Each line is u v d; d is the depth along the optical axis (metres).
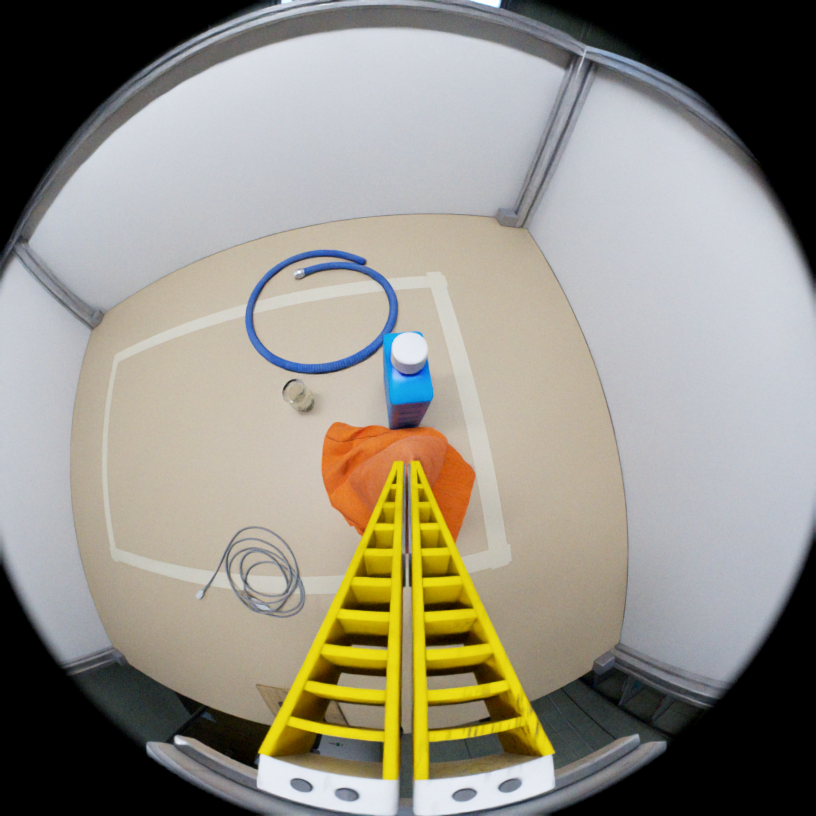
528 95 0.203
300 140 0.295
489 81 0.188
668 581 0.228
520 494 0.384
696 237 0.141
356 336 0.440
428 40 0.102
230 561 0.325
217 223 0.414
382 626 0.054
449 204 0.518
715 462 0.182
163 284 0.468
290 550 0.342
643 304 0.296
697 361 0.211
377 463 0.235
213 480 0.362
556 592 0.339
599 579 0.343
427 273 0.484
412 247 0.504
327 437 0.377
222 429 0.386
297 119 0.246
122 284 0.405
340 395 0.412
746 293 0.090
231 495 0.359
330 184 0.420
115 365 0.402
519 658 0.300
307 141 0.302
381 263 0.487
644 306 0.295
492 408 0.419
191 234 0.405
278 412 0.399
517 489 0.386
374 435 0.384
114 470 0.338
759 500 0.082
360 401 0.411
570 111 0.198
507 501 0.381
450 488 0.374
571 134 0.253
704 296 0.169
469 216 0.551
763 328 0.075
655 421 0.313
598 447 0.411
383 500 0.097
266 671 0.269
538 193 0.438
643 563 0.306
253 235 0.490
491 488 0.385
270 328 0.438
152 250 0.379
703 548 0.173
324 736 0.443
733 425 0.150
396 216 0.534
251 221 0.450
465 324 0.457
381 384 0.420
